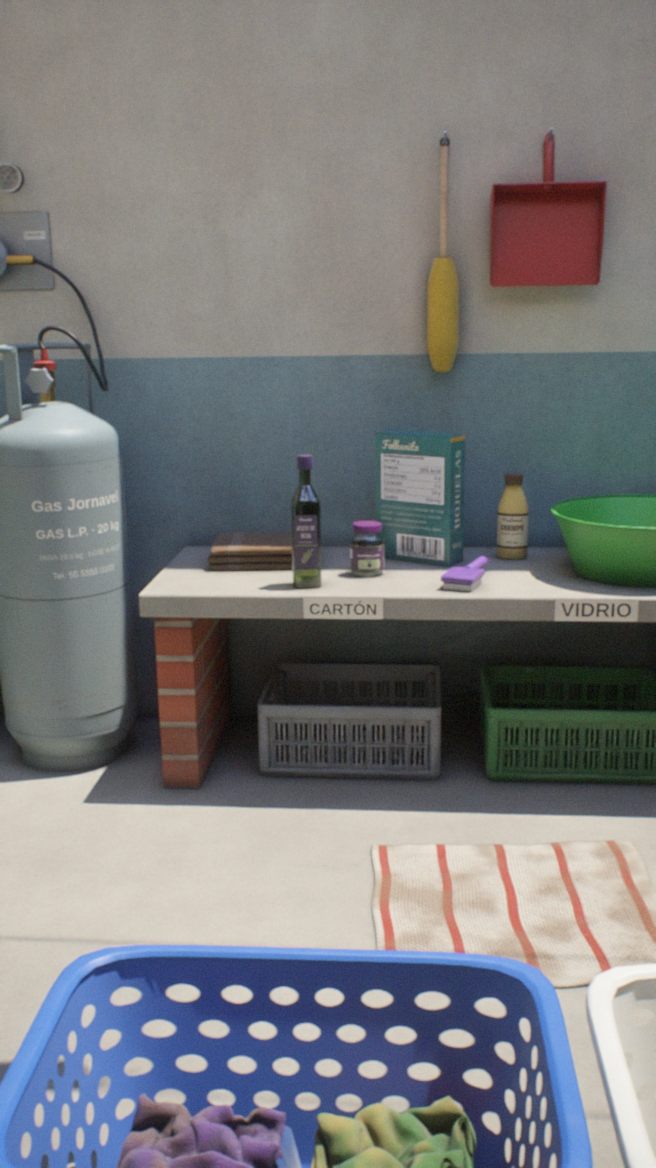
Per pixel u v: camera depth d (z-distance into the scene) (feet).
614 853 6.854
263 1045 4.355
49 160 8.214
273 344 8.401
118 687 8.200
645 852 6.888
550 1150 3.513
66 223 8.318
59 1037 3.969
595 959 5.770
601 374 8.234
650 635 8.699
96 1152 4.127
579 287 8.093
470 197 8.006
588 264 7.902
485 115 7.859
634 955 5.799
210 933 6.093
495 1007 5.416
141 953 4.323
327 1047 4.336
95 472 7.733
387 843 7.060
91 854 6.988
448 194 8.015
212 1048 4.373
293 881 6.621
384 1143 3.884
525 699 8.721
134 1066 5.045
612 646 8.750
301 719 7.943
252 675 9.094
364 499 8.637
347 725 7.922
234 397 8.530
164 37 7.926
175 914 6.288
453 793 7.752
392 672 8.767
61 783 8.027
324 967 4.290
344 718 7.910
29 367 8.125
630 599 7.109
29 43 8.021
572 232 7.885
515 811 7.466
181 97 8.017
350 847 7.017
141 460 8.724
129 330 8.476
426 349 8.306
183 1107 4.074
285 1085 4.372
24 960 5.873
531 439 8.402
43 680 7.947
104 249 8.340
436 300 7.991
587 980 5.579
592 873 6.626
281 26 7.836
